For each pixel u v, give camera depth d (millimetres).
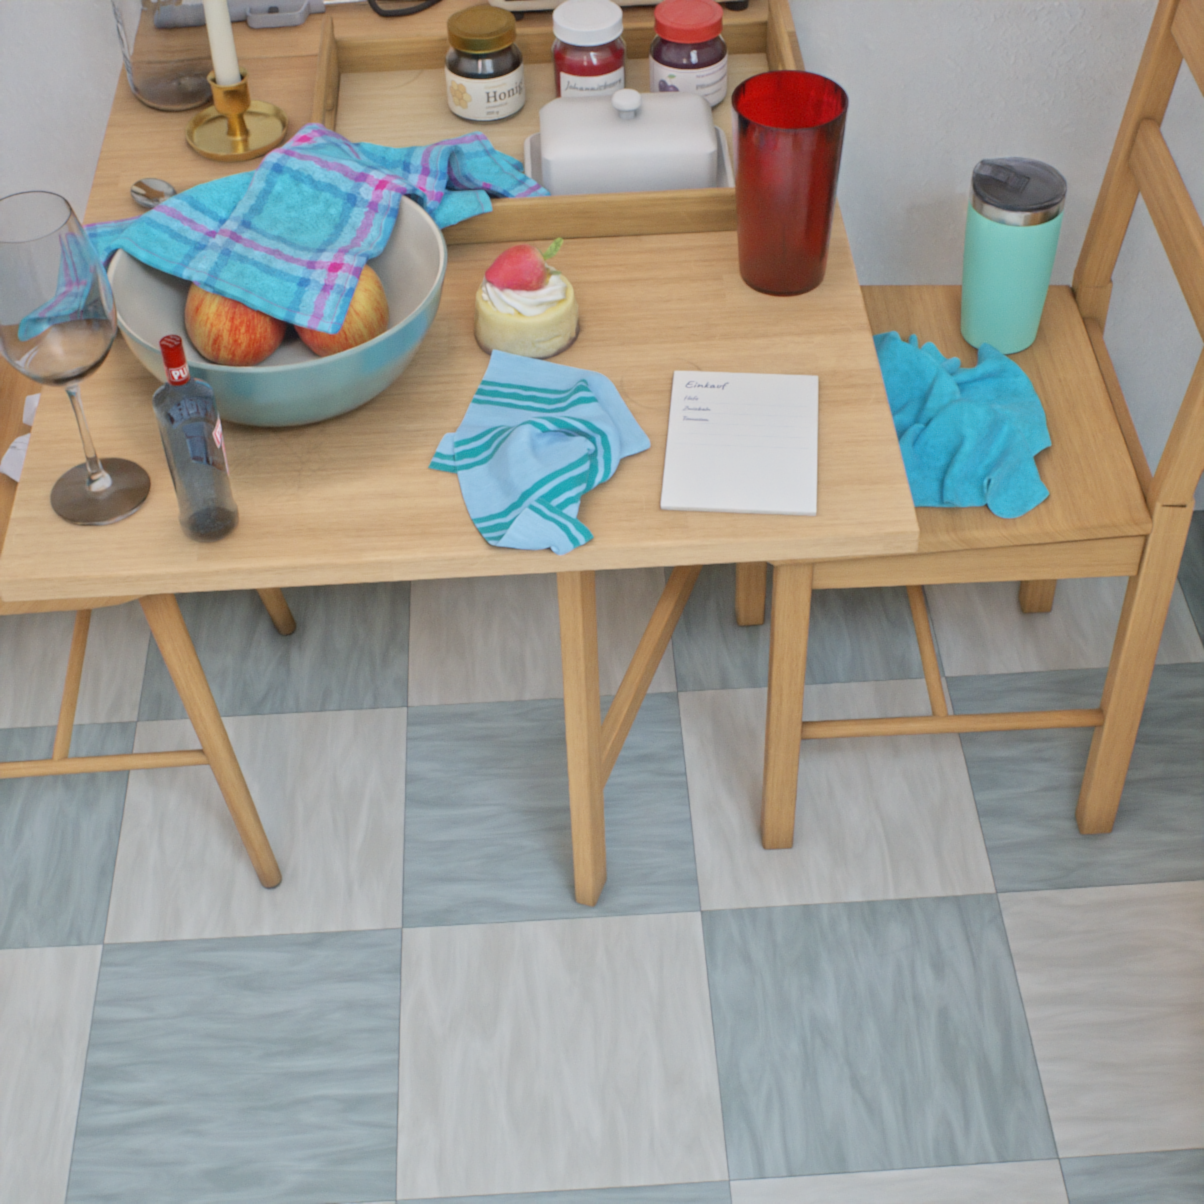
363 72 1745
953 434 1773
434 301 1352
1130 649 1860
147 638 2297
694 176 1562
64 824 2101
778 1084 1857
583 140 1548
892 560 1775
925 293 1988
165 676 2253
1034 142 2030
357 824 2093
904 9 1915
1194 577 2331
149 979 1957
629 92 1560
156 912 2015
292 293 1386
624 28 1730
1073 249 2129
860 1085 1855
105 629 2309
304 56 1781
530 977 1950
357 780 2136
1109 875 2023
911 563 1779
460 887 2031
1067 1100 1837
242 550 1314
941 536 1734
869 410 1404
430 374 1444
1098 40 1950
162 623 1803
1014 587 2326
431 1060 1884
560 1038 1899
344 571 1311
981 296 1870
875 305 1975
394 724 2193
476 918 2002
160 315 1425
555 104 1587
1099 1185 1774
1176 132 2030
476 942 1981
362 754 2162
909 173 2049
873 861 2043
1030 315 1882
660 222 1556
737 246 1551
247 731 2190
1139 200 2088
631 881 2031
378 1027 1912
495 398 1420
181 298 1445
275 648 2281
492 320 1434
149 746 2177
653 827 2081
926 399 1814
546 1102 1849
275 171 1437
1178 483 1712
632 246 1554
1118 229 1916
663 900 2013
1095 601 2306
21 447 1806
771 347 1458
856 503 1334
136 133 1693
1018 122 2013
